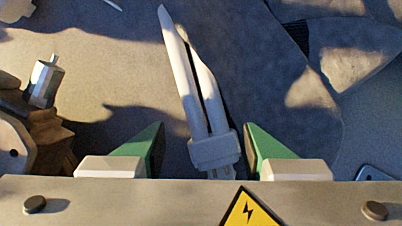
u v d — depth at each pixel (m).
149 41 0.191
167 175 0.197
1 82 0.121
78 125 0.196
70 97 0.195
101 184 0.078
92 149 0.197
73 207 0.070
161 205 0.071
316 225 0.064
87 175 0.089
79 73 0.193
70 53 0.193
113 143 0.196
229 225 0.064
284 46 0.174
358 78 0.167
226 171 0.165
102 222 0.065
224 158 0.164
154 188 0.077
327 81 0.173
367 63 0.163
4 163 0.105
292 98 0.177
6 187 0.076
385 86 0.189
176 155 0.196
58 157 0.137
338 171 0.194
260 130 0.128
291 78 0.175
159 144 0.125
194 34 0.149
